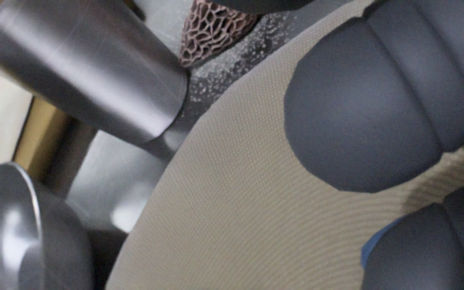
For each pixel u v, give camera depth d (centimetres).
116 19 17.9
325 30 13.7
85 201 21.8
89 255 16.5
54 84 16.1
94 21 16.5
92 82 17.0
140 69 19.0
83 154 24.3
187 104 21.8
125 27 18.4
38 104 27.4
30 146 24.9
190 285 9.6
